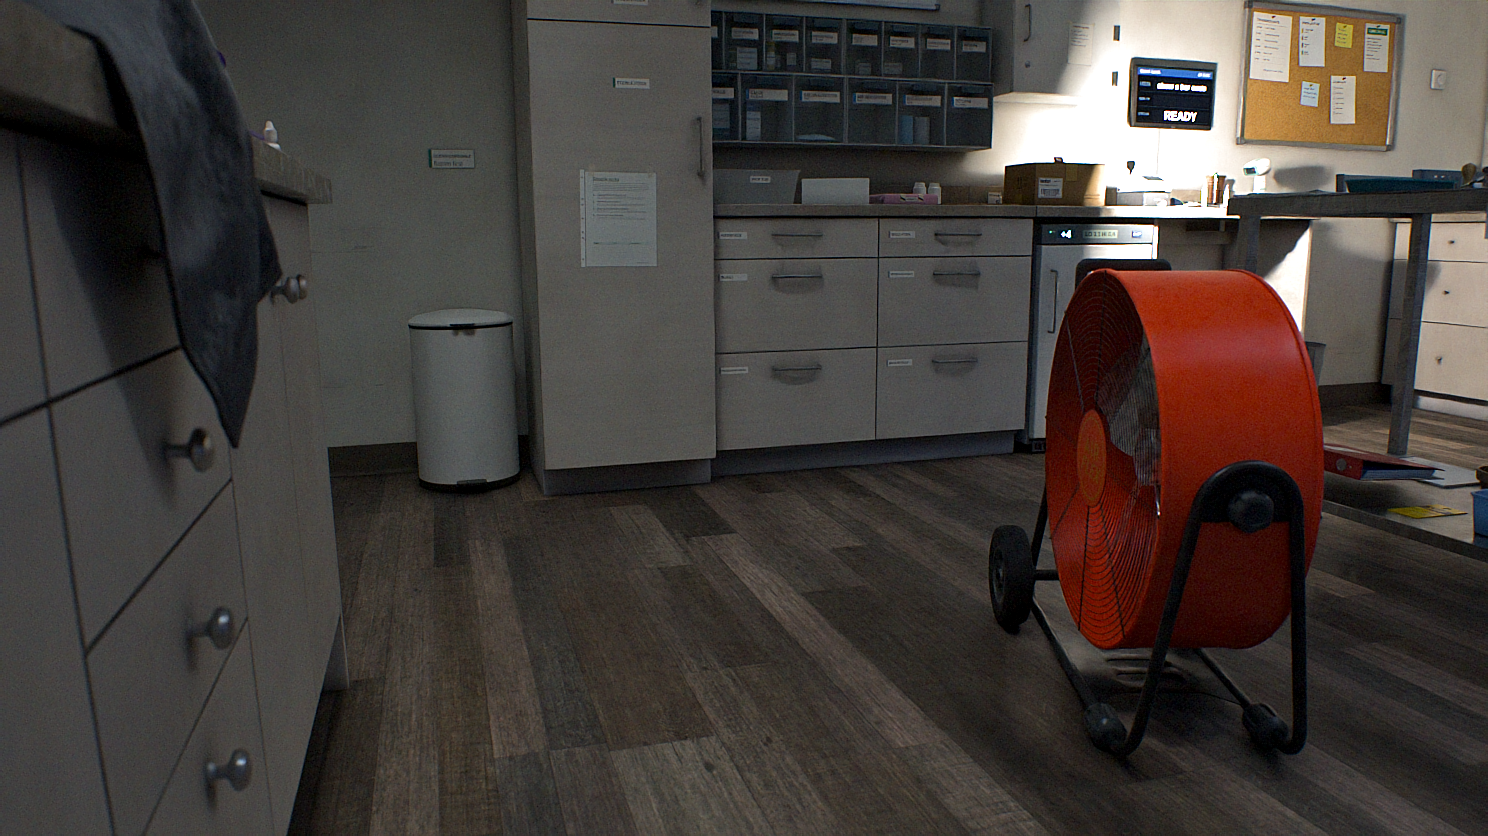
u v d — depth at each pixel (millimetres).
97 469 587
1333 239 4540
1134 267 1877
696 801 1446
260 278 806
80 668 537
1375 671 1834
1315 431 1390
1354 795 1424
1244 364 1425
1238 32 4198
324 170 3282
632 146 2991
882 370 3461
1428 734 1593
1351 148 4454
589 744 1613
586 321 3044
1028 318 3591
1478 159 4721
